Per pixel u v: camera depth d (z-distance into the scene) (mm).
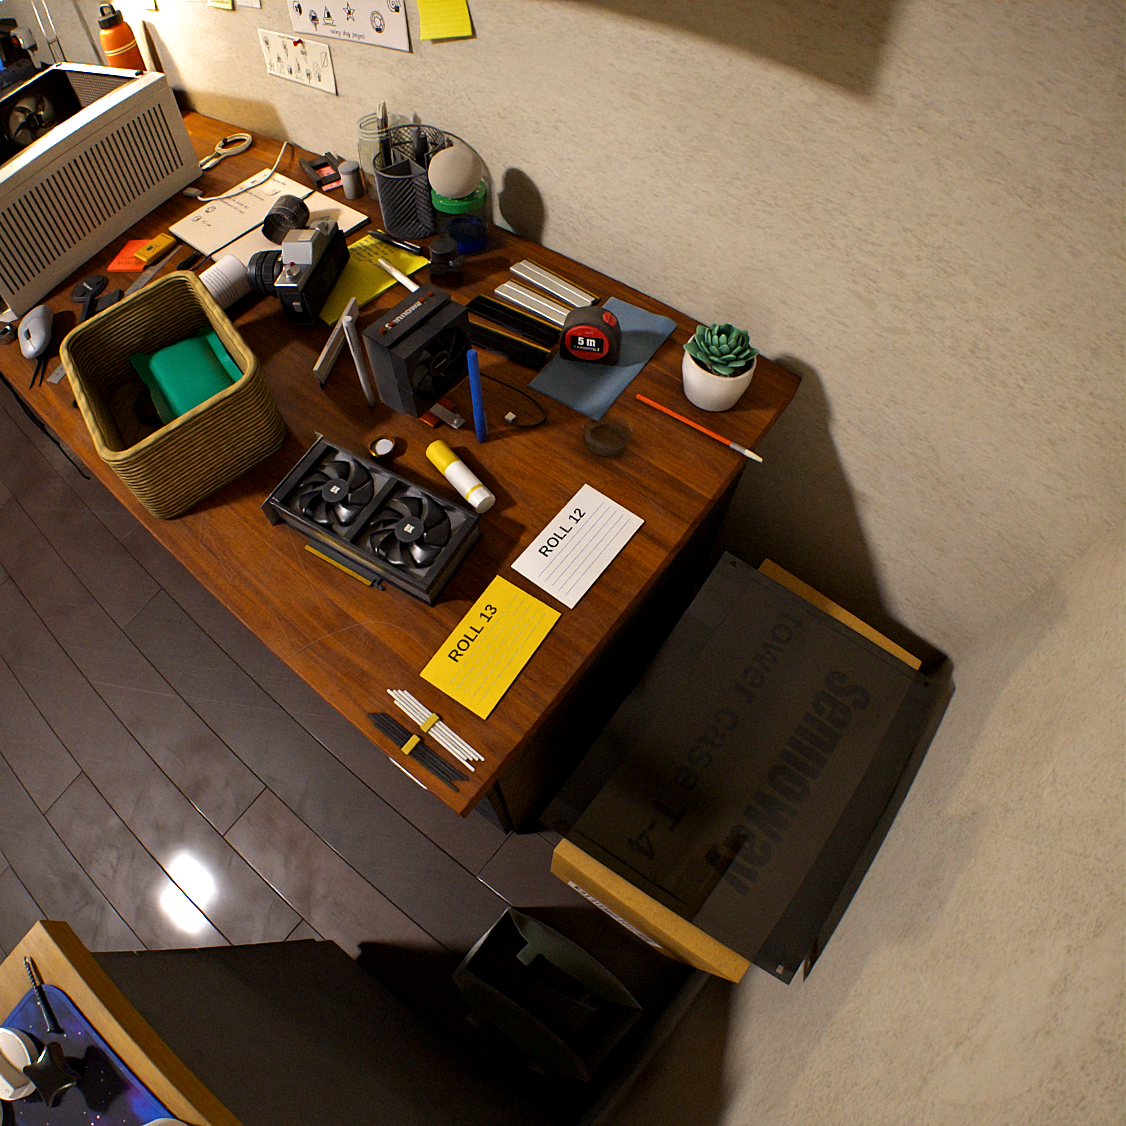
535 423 781
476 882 1233
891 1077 428
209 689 1403
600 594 682
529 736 640
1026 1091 292
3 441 1740
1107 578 615
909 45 462
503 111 803
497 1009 987
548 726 828
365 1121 566
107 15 1013
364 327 859
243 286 863
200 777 1314
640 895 757
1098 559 662
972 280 591
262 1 866
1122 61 353
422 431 776
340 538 665
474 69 772
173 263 943
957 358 667
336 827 1277
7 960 410
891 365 734
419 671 645
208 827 1267
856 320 723
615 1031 1033
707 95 625
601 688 1033
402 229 957
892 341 710
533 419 784
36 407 811
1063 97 408
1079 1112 244
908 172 554
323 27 847
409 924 1194
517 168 869
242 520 722
